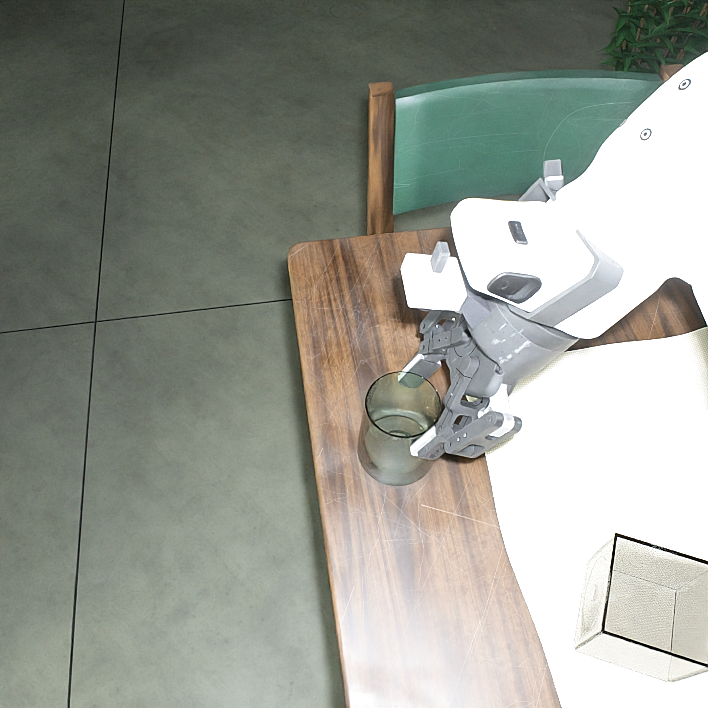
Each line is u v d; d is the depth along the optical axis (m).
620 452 0.618
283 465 1.414
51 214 1.826
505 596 0.544
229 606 1.250
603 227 0.374
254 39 2.318
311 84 2.172
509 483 0.599
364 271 0.739
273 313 1.641
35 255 1.740
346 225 1.812
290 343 1.591
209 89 2.152
